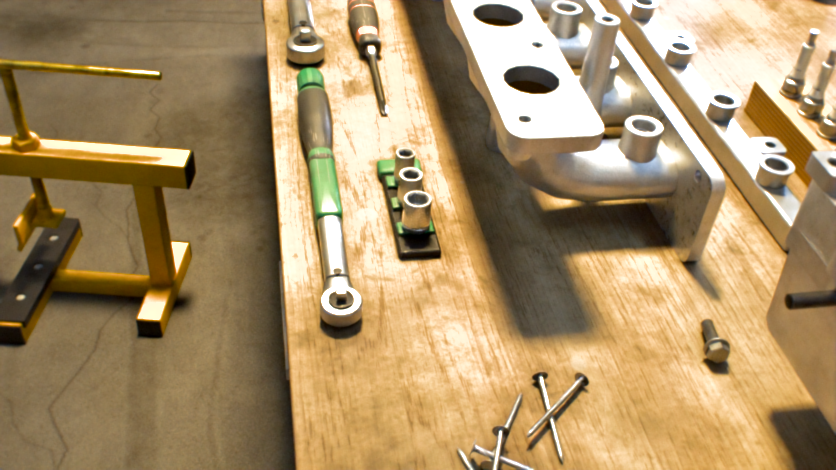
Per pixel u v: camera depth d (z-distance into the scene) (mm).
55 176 1542
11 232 1874
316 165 637
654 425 500
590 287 587
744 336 562
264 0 882
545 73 577
